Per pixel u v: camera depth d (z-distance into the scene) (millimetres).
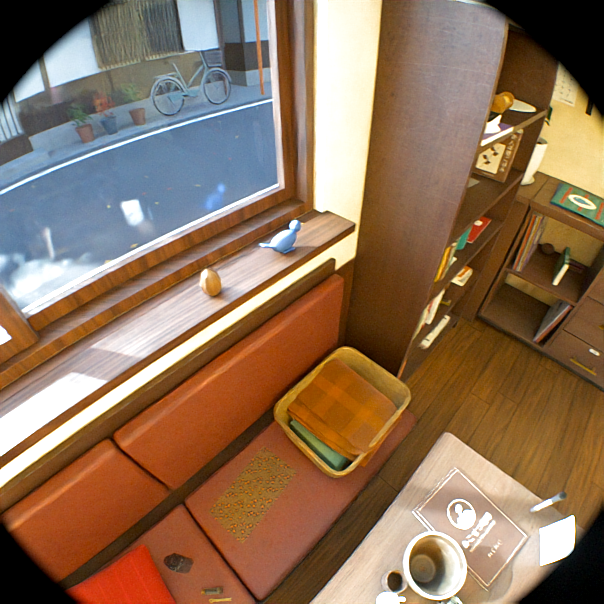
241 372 808
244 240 721
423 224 828
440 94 619
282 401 981
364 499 1272
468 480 673
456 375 1670
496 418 1488
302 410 1004
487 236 1281
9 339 465
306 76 603
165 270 630
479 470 693
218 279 593
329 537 1178
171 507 943
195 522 874
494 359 1730
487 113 578
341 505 892
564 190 1368
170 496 967
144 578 735
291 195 819
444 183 725
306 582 1071
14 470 525
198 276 657
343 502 897
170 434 722
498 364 1705
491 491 658
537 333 1706
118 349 529
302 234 756
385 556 587
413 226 854
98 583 709
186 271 648
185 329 557
